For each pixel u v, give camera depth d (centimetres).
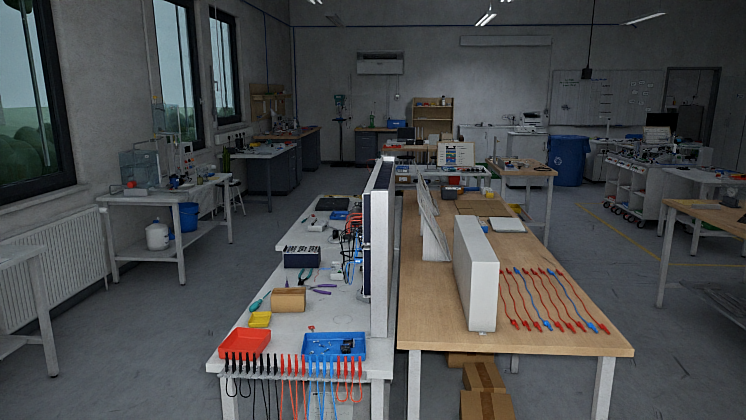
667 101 1317.3
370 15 1056.3
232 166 736.6
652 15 822.9
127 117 458.1
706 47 1028.2
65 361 307.0
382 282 168.4
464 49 1060.4
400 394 274.1
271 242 547.9
